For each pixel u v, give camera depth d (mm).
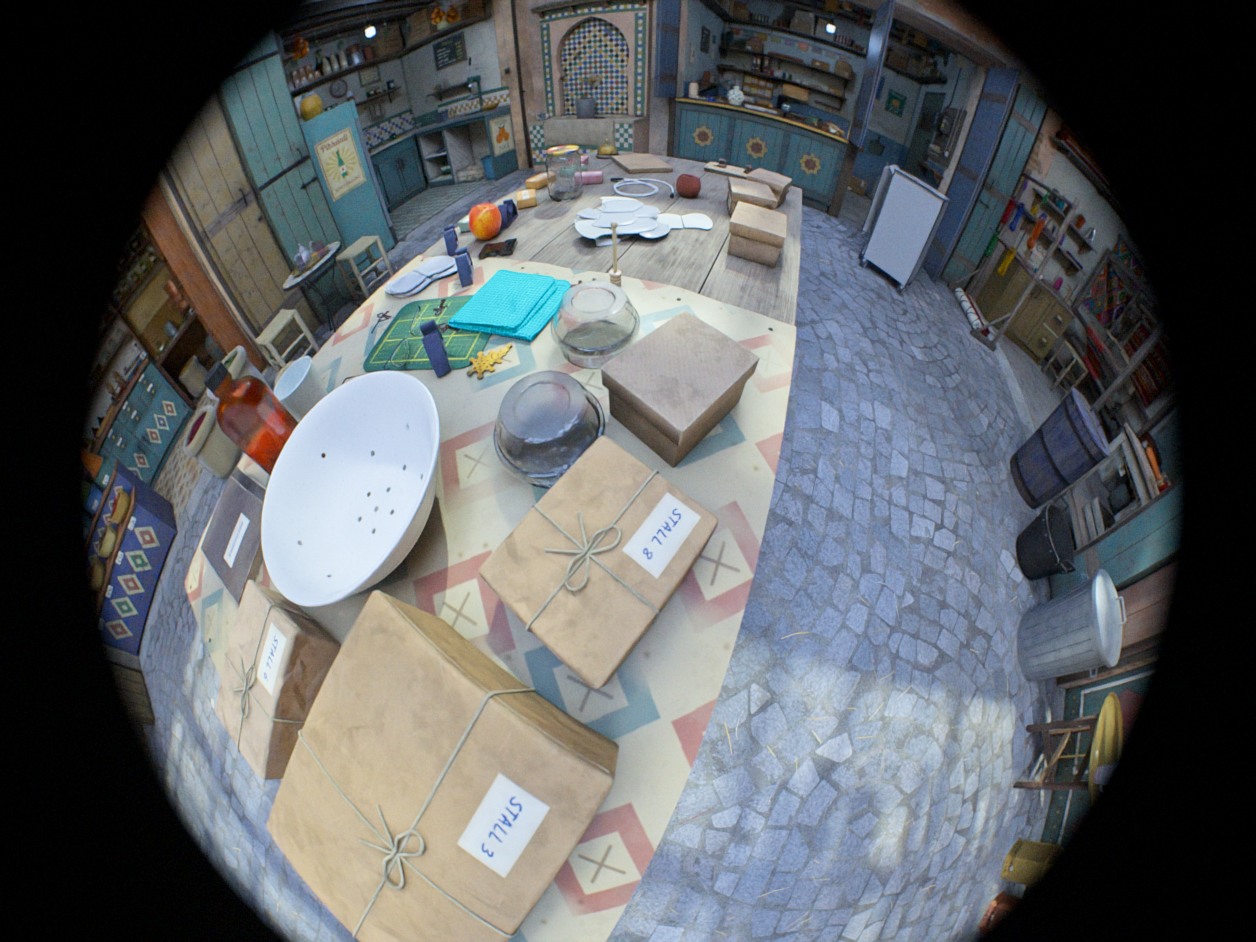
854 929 426
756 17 2007
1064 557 830
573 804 145
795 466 1298
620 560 264
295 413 347
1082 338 1516
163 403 1158
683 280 549
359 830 114
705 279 559
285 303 1482
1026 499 1198
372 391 331
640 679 275
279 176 927
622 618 244
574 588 249
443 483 361
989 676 830
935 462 1325
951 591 1027
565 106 2736
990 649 883
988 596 995
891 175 1602
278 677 180
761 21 2044
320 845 97
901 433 1400
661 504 286
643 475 299
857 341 1706
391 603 198
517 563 262
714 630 294
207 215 603
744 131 2457
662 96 2186
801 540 1154
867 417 1434
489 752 156
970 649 900
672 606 305
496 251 604
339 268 1767
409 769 144
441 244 664
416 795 136
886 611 1016
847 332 1739
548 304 501
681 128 2661
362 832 114
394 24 1350
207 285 938
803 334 1694
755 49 2452
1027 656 773
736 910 561
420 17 1351
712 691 269
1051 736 549
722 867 652
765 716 885
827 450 1336
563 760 157
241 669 172
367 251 1839
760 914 541
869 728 829
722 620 298
